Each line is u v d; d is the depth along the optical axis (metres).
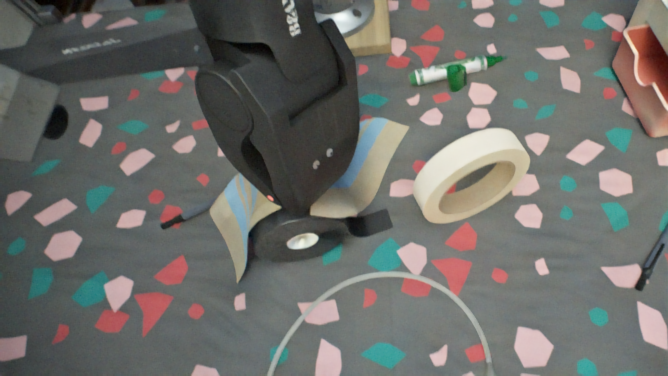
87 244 0.424
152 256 0.415
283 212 0.338
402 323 0.375
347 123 0.292
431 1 0.574
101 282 0.404
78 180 0.460
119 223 0.433
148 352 0.372
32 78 0.158
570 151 0.453
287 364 0.363
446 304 0.381
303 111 0.251
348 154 0.314
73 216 0.439
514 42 0.531
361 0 0.526
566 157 0.449
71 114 0.505
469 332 0.369
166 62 0.207
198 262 0.410
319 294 0.390
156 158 0.470
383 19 0.535
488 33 0.541
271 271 0.403
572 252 0.400
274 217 0.337
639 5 0.465
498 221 0.418
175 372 0.363
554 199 0.427
